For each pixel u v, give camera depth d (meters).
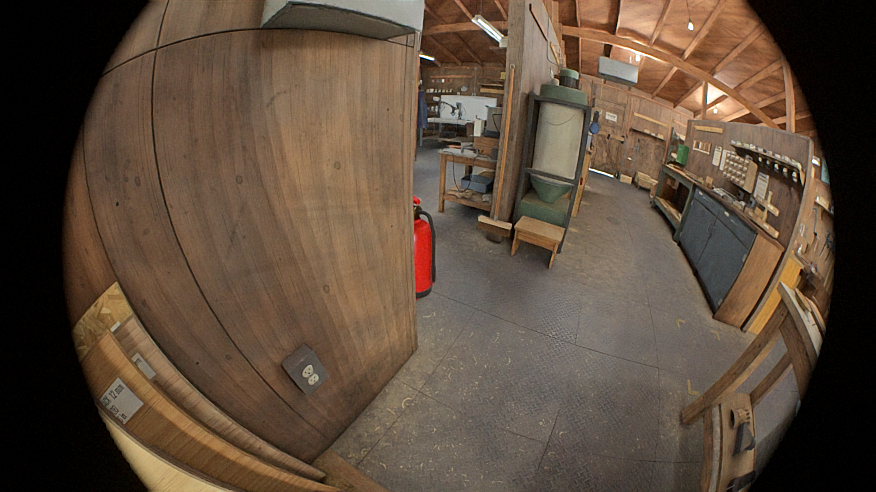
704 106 1.951
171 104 0.129
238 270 0.326
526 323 1.330
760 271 0.768
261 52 0.222
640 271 1.791
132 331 0.103
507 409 0.889
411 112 0.618
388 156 0.605
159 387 0.127
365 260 0.651
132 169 0.103
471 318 1.357
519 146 1.782
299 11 0.188
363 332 0.726
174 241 0.201
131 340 0.097
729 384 0.399
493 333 1.267
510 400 0.927
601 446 0.663
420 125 4.191
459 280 1.638
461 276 1.675
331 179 0.471
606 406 0.834
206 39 0.123
